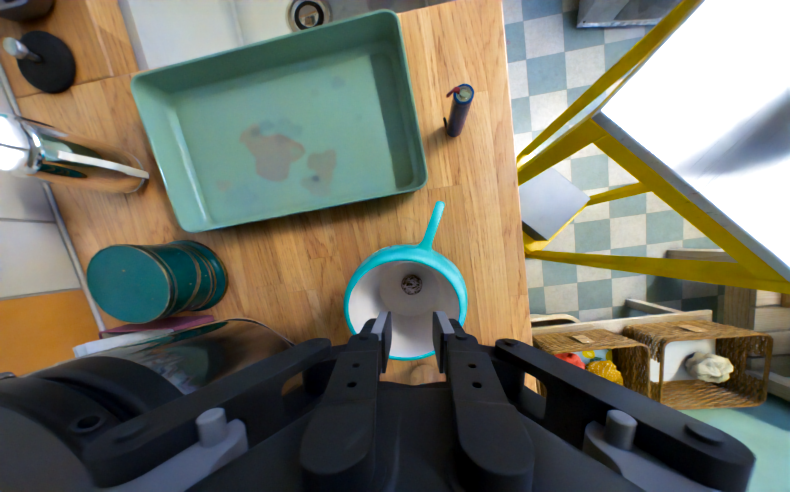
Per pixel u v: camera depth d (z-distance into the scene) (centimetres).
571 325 92.2
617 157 30.2
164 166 26.4
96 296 25.5
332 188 28.2
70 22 27.3
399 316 28.4
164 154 26.6
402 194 27.5
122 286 25.1
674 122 26.0
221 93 27.2
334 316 31.5
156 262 24.3
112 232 31.4
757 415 78.6
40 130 21.4
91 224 31.4
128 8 30.1
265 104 27.1
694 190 27.2
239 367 17.5
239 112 27.4
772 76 24.8
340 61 25.8
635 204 108.9
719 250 93.3
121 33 29.7
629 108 26.1
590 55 100.1
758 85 25.0
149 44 31.8
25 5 25.3
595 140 30.0
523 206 88.5
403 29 25.3
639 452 5.1
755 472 62.4
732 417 79.2
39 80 27.8
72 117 29.1
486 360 6.8
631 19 93.4
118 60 28.9
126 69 29.6
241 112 27.4
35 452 10.3
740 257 31.2
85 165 24.1
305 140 27.5
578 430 6.3
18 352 26.8
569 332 91.9
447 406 5.7
